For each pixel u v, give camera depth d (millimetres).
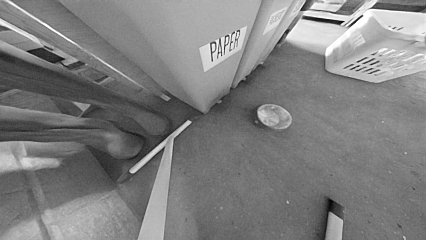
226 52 172
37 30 207
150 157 306
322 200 264
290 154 330
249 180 288
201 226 236
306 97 477
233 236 228
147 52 114
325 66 627
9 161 203
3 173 185
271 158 322
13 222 148
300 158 323
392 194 272
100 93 235
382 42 397
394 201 264
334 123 397
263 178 291
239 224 238
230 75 293
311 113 424
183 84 165
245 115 417
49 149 266
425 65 402
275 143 350
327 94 490
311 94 489
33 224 156
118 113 419
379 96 484
